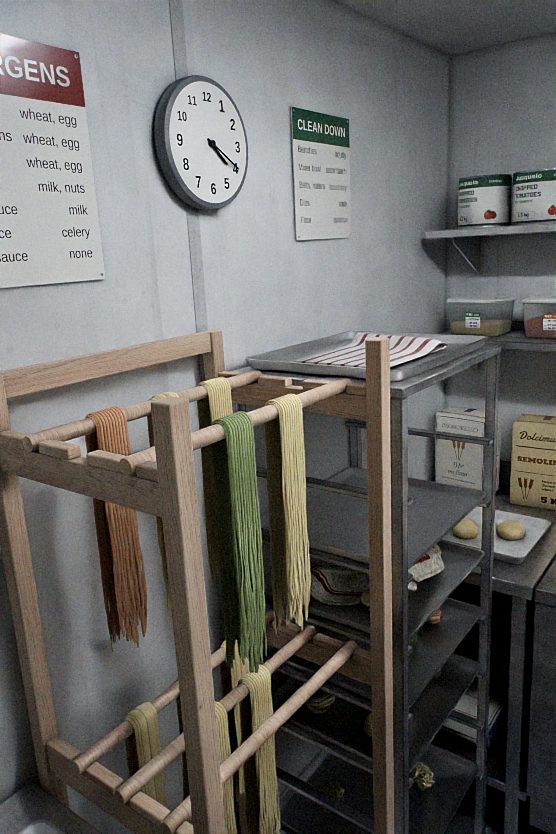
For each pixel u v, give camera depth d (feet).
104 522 3.505
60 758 3.568
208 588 4.887
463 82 7.125
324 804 5.269
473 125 7.163
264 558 5.327
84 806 4.156
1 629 3.545
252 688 3.969
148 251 4.070
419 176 6.890
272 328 5.161
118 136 3.799
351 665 4.307
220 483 3.175
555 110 6.661
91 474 2.790
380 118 6.124
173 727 4.747
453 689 5.665
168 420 2.395
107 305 3.866
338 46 5.456
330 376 4.364
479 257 7.406
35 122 3.355
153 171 4.033
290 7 4.906
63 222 3.545
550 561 5.965
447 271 7.708
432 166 7.108
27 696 3.600
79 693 4.022
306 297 5.487
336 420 5.992
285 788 5.984
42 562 3.704
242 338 4.883
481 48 6.917
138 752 3.747
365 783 6.099
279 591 3.694
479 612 5.733
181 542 2.513
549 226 6.120
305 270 5.432
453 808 5.785
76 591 3.917
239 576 3.199
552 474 6.928
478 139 7.165
